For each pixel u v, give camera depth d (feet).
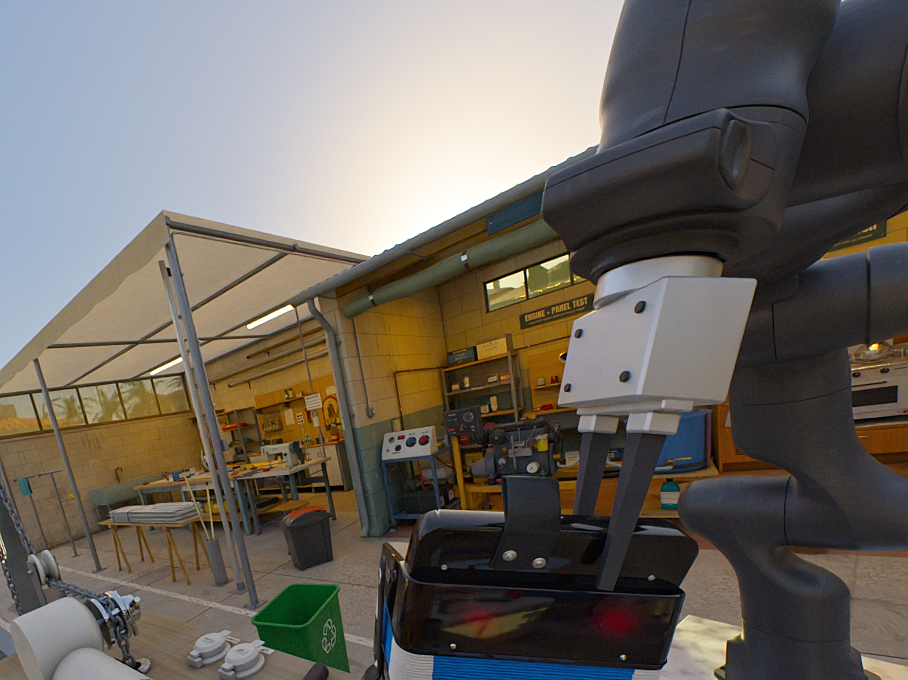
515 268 16.052
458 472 11.898
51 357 17.463
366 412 13.092
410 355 15.706
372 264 10.143
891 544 1.748
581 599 0.838
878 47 0.644
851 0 0.685
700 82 0.620
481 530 0.811
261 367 26.084
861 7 0.665
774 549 2.052
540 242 8.779
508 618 0.863
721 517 2.137
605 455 0.873
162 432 29.846
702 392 0.661
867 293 1.380
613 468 14.116
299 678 2.571
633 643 0.854
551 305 15.619
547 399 16.027
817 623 1.973
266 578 11.824
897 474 1.753
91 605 3.029
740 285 0.632
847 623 1.968
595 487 0.886
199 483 18.229
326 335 12.678
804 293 1.478
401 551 1.056
